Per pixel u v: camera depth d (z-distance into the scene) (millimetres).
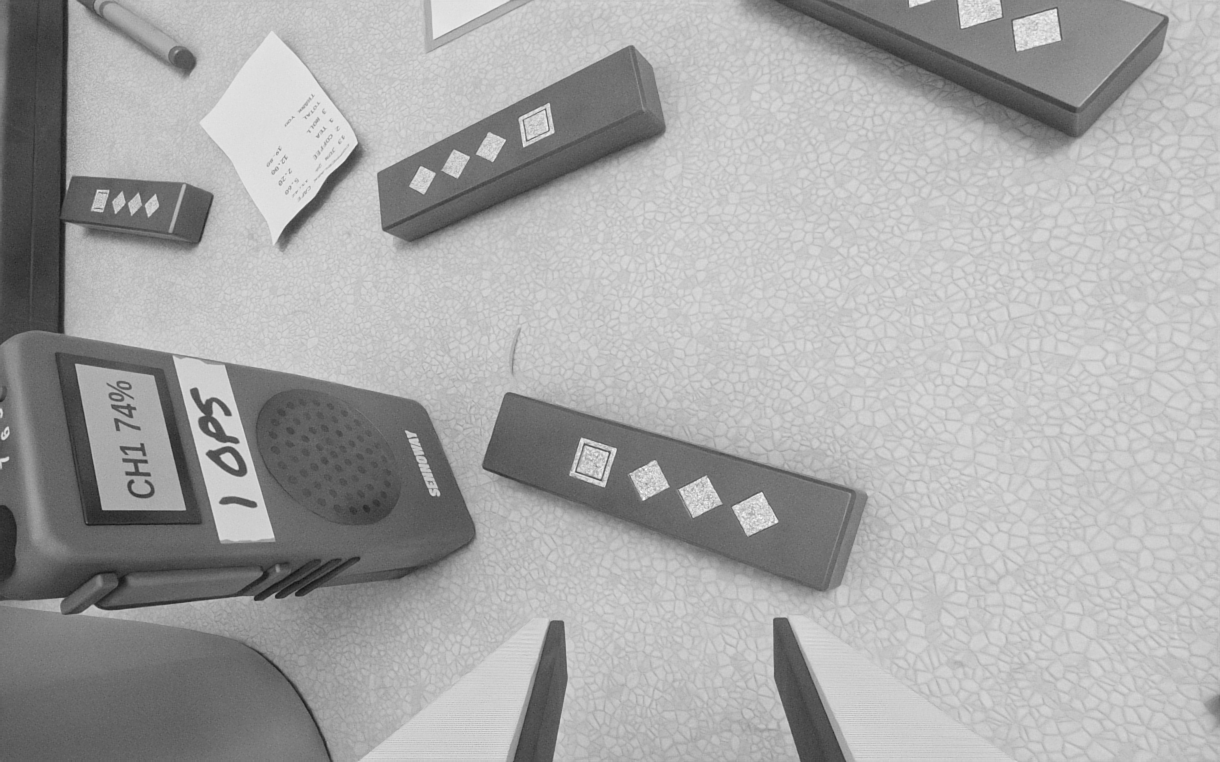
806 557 168
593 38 242
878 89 193
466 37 271
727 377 199
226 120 331
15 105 393
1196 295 153
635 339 215
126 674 203
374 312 270
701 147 215
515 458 211
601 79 219
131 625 237
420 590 238
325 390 213
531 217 242
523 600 218
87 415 151
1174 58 162
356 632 248
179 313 331
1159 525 149
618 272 222
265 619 270
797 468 186
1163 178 159
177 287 335
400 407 236
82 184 366
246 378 192
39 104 404
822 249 193
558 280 232
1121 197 162
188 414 171
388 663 239
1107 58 156
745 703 182
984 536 164
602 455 198
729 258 205
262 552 166
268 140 318
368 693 241
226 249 321
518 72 255
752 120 209
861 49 197
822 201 195
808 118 201
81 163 400
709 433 199
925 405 174
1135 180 161
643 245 219
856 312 186
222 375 186
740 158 208
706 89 218
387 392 260
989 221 174
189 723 203
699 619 192
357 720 241
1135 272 158
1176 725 143
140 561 145
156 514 150
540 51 252
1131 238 160
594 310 224
